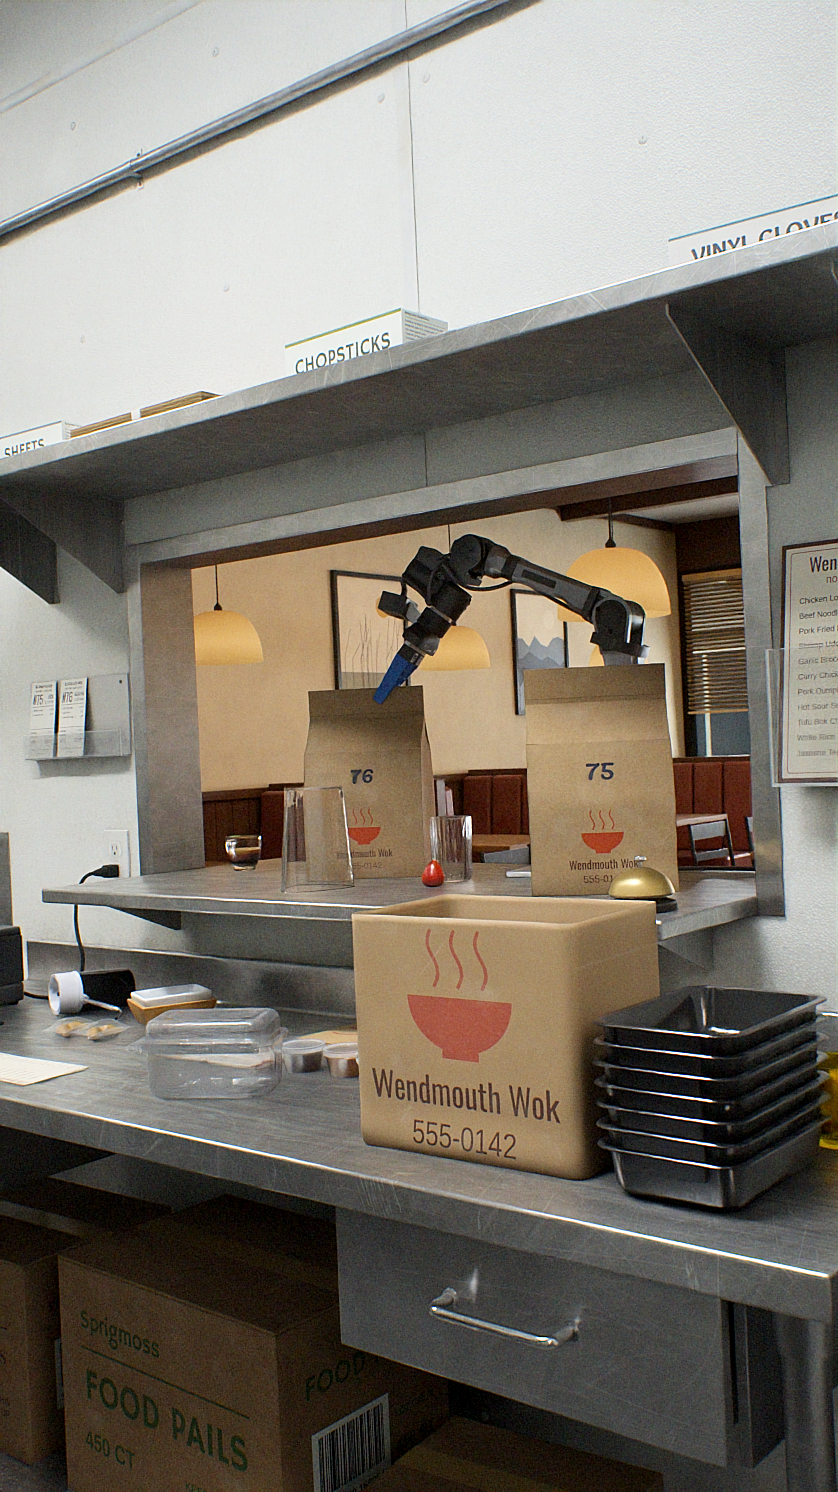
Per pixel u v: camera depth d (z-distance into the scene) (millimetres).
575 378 1824
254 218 2311
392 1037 1462
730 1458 1167
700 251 1558
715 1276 1137
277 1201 2347
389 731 2278
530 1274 1283
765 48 1731
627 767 1869
